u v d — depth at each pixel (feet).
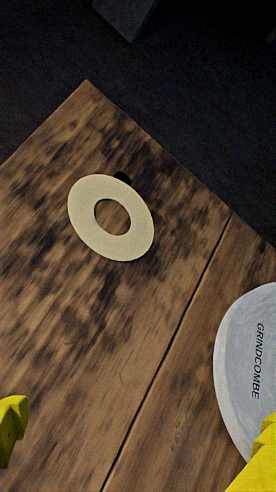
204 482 1.001
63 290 0.978
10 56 4.667
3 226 0.955
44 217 1.011
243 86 6.600
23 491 0.813
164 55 5.920
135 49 5.672
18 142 4.387
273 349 1.114
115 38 5.552
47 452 0.855
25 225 0.982
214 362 1.059
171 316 1.099
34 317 0.926
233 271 1.254
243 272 1.272
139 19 5.386
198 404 1.058
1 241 0.942
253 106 6.565
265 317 1.136
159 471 0.956
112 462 0.912
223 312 1.188
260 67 6.993
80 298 0.992
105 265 1.051
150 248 1.134
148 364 1.025
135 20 5.415
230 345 1.049
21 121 4.481
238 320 1.087
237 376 1.031
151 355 1.036
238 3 7.271
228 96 6.338
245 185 5.904
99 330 0.990
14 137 4.382
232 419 1.002
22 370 0.880
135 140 1.226
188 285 1.157
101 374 0.960
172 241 1.177
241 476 0.273
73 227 1.041
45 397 0.885
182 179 1.269
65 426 0.887
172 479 0.965
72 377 0.926
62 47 5.067
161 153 1.260
